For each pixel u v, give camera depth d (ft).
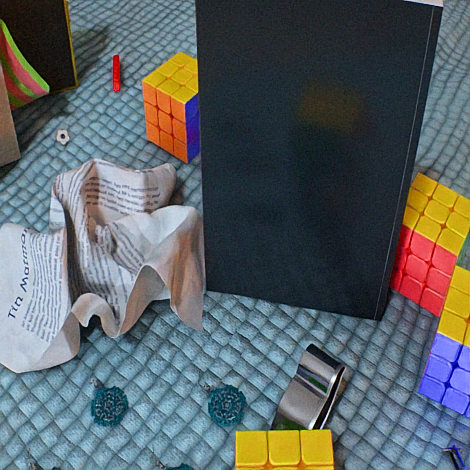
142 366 1.367
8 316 1.412
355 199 1.248
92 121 1.977
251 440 1.051
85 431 1.268
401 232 1.400
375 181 1.210
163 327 1.439
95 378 1.357
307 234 1.333
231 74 1.143
